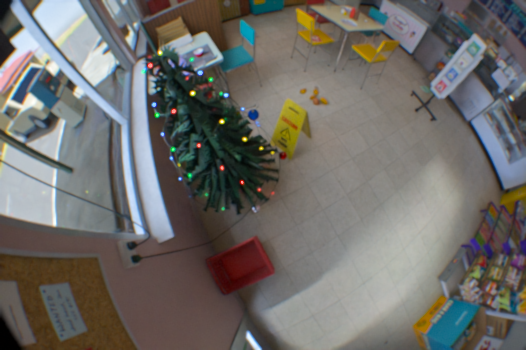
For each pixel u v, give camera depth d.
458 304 0.867
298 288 1.392
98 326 0.198
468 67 1.031
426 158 1.822
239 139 0.890
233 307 1.141
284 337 1.207
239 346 0.802
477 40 0.728
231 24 2.848
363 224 1.582
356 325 1.217
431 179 1.724
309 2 1.998
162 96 0.477
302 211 1.639
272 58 2.374
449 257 1.367
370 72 2.320
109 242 0.460
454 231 1.475
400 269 1.395
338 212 1.630
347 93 2.136
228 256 1.360
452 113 2.134
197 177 1.170
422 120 2.031
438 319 0.923
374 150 1.852
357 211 1.628
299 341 1.186
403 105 2.108
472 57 0.899
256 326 1.253
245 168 1.181
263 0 2.649
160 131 1.565
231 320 0.971
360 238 1.537
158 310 0.492
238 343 0.822
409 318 1.166
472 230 1.443
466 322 0.586
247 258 1.357
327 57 2.405
